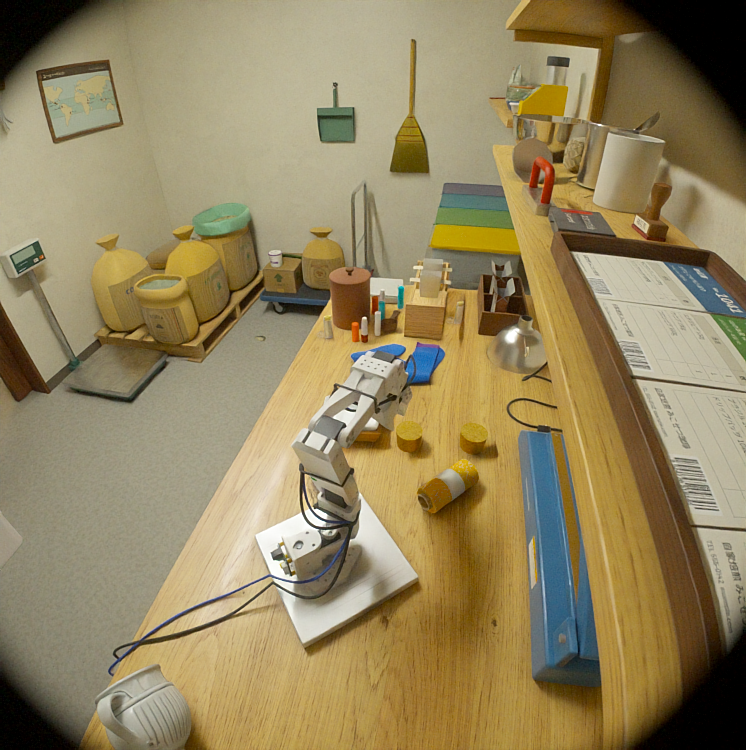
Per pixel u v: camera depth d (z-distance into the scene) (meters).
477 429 0.754
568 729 0.411
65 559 1.459
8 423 2.076
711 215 0.468
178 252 2.381
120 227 2.661
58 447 1.932
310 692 0.463
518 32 0.820
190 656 0.495
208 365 2.445
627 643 0.132
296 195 2.811
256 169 2.754
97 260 2.513
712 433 0.201
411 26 2.036
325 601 0.537
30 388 2.276
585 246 0.404
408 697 0.456
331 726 0.433
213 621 0.528
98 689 1.104
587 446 0.208
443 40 2.046
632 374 0.243
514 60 2.025
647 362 0.252
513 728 0.420
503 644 0.498
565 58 1.010
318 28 2.135
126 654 0.490
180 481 1.764
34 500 1.676
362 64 2.214
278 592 0.560
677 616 0.131
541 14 0.582
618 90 0.795
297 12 2.098
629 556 0.159
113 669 1.158
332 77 2.292
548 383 0.911
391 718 0.438
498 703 0.443
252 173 2.778
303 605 0.533
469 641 0.504
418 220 2.727
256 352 2.539
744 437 0.197
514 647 0.494
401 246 2.869
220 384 2.297
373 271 2.955
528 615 0.525
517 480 0.706
